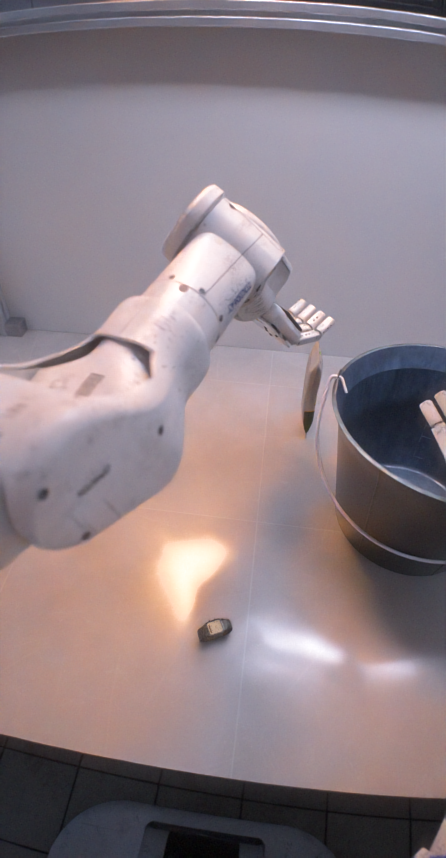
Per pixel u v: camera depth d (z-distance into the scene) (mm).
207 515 768
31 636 618
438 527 561
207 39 698
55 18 669
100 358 338
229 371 1051
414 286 953
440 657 604
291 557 715
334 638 625
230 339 1107
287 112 763
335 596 670
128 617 643
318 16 632
